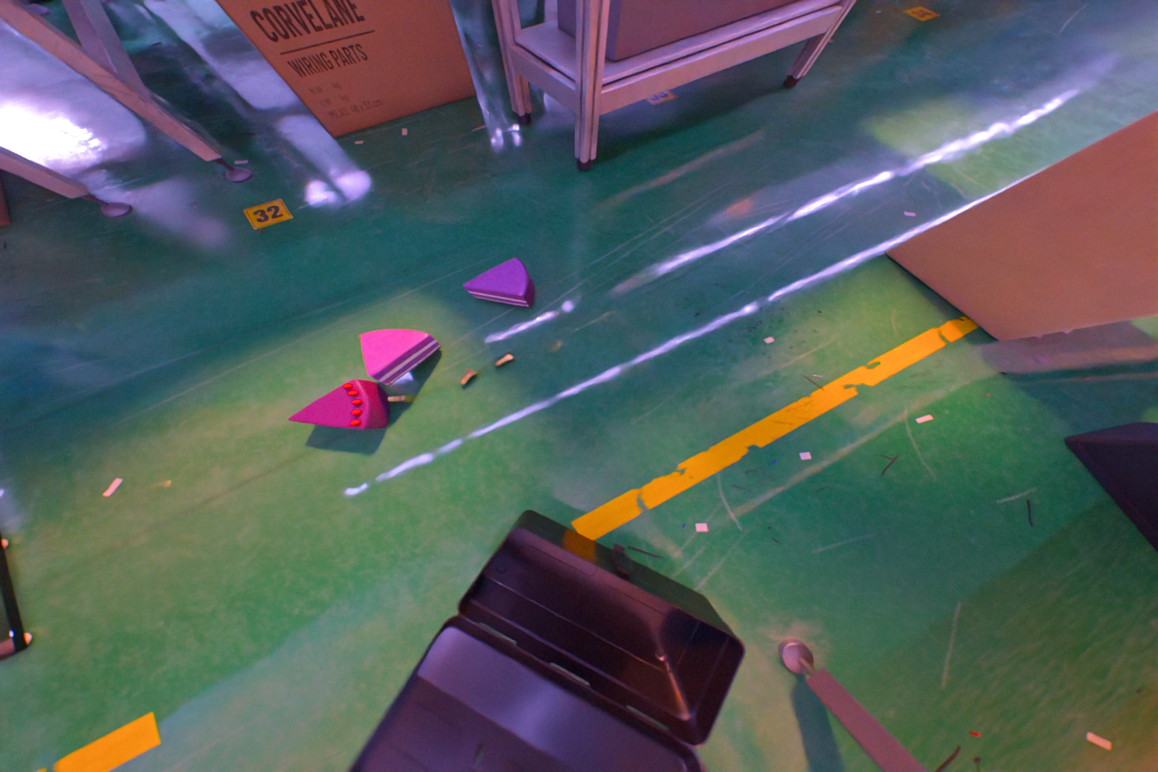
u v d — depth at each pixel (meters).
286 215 0.543
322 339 0.462
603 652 0.315
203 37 0.732
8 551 0.363
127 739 0.307
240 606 0.347
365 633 0.339
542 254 0.520
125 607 0.345
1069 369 0.457
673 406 0.431
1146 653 0.340
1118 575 0.365
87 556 0.362
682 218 0.551
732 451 0.410
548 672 0.274
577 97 0.461
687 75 0.506
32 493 0.385
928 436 0.420
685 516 0.383
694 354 0.459
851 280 0.508
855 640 0.341
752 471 0.402
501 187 0.573
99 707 0.316
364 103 0.586
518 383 0.441
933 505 0.390
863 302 0.494
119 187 0.564
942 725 0.317
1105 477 0.394
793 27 0.529
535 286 0.498
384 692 0.322
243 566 0.360
